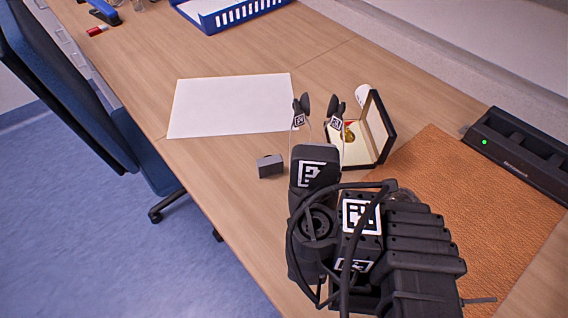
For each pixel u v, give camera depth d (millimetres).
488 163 621
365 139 643
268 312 1141
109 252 1280
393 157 630
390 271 231
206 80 783
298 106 471
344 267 188
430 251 229
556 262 502
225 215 554
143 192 1457
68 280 1211
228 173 610
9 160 1573
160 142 660
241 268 1240
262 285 480
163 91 761
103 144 723
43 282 1206
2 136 1673
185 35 915
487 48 639
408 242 233
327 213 272
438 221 248
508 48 609
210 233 1331
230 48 874
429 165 618
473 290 472
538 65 585
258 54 857
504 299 468
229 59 842
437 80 787
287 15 987
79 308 1149
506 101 690
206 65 826
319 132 677
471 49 664
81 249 1288
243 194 581
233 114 708
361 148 630
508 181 595
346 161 609
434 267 220
